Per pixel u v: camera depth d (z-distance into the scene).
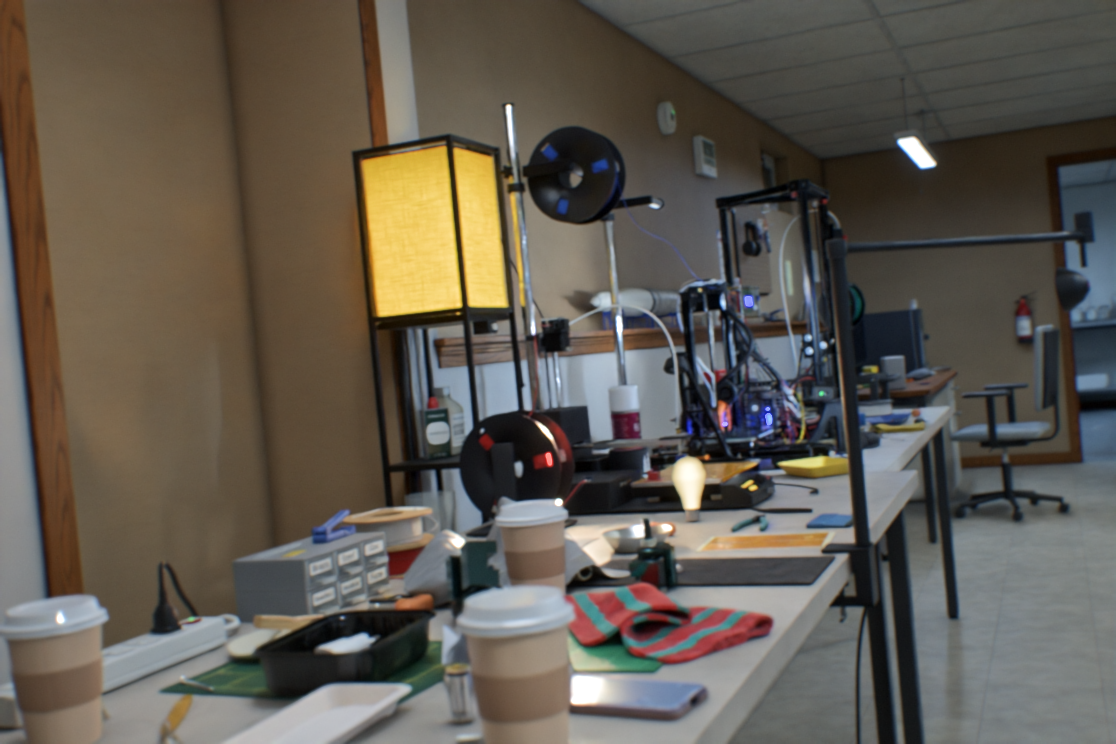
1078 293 2.316
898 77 5.953
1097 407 12.040
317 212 2.556
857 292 3.427
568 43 4.030
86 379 2.171
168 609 1.353
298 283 2.585
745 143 6.364
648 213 4.701
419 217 2.356
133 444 2.268
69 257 2.157
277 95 2.579
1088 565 4.813
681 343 4.434
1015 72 6.101
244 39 2.604
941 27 5.016
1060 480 7.265
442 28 3.169
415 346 2.602
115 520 2.210
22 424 1.600
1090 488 6.836
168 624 1.349
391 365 2.506
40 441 1.611
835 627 4.194
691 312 2.652
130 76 2.339
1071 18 5.055
